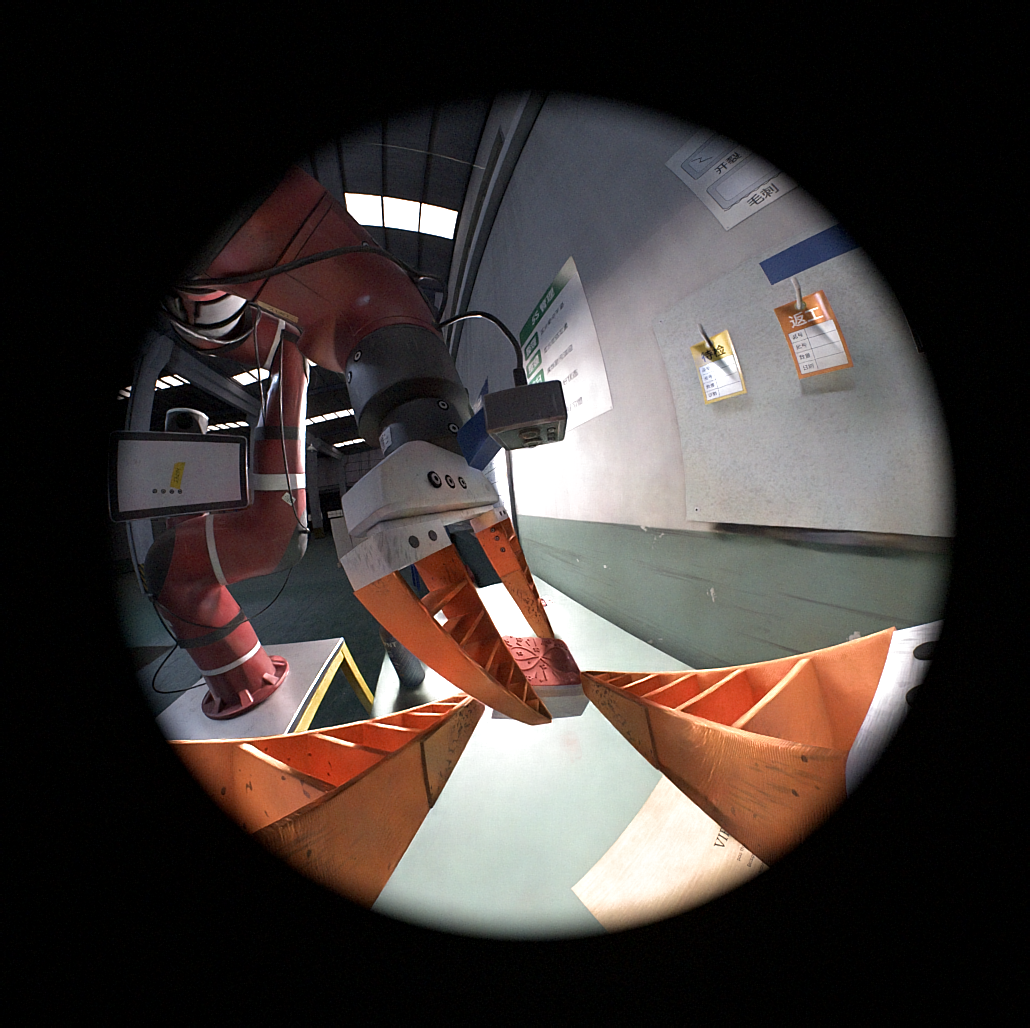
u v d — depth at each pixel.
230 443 0.171
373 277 0.064
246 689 0.123
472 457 0.104
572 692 0.099
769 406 0.148
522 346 0.723
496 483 1.229
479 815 0.098
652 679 0.053
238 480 0.194
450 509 0.104
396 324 0.081
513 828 0.085
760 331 0.122
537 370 0.656
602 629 0.457
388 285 0.073
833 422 0.085
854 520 0.078
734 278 0.114
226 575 0.136
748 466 0.191
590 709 0.245
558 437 0.117
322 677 0.252
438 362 0.095
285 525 0.239
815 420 0.103
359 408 0.083
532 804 0.112
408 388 0.088
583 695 0.097
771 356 0.124
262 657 0.186
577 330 0.437
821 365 0.071
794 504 0.142
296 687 0.196
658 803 0.085
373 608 0.051
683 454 0.280
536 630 0.162
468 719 0.058
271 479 0.209
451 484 0.096
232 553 0.146
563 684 0.101
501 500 1.182
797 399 0.115
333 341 0.079
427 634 0.053
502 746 0.194
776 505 0.163
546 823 0.090
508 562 0.159
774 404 0.142
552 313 0.506
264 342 0.127
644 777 0.121
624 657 0.348
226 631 0.130
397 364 0.080
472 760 0.170
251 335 0.103
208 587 0.109
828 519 0.105
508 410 0.090
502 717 0.089
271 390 0.180
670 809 0.074
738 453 0.201
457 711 0.053
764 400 0.152
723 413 0.206
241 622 0.154
